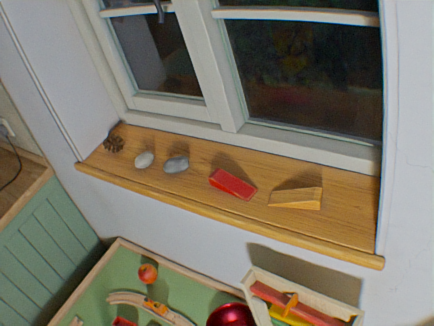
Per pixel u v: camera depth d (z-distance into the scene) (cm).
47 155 136.8
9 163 152.1
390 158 53.7
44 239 146.1
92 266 170.9
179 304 123.8
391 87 45.8
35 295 145.3
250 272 83.9
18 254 136.2
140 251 142.8
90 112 119.3
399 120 48.2
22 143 142.4
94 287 137.3
